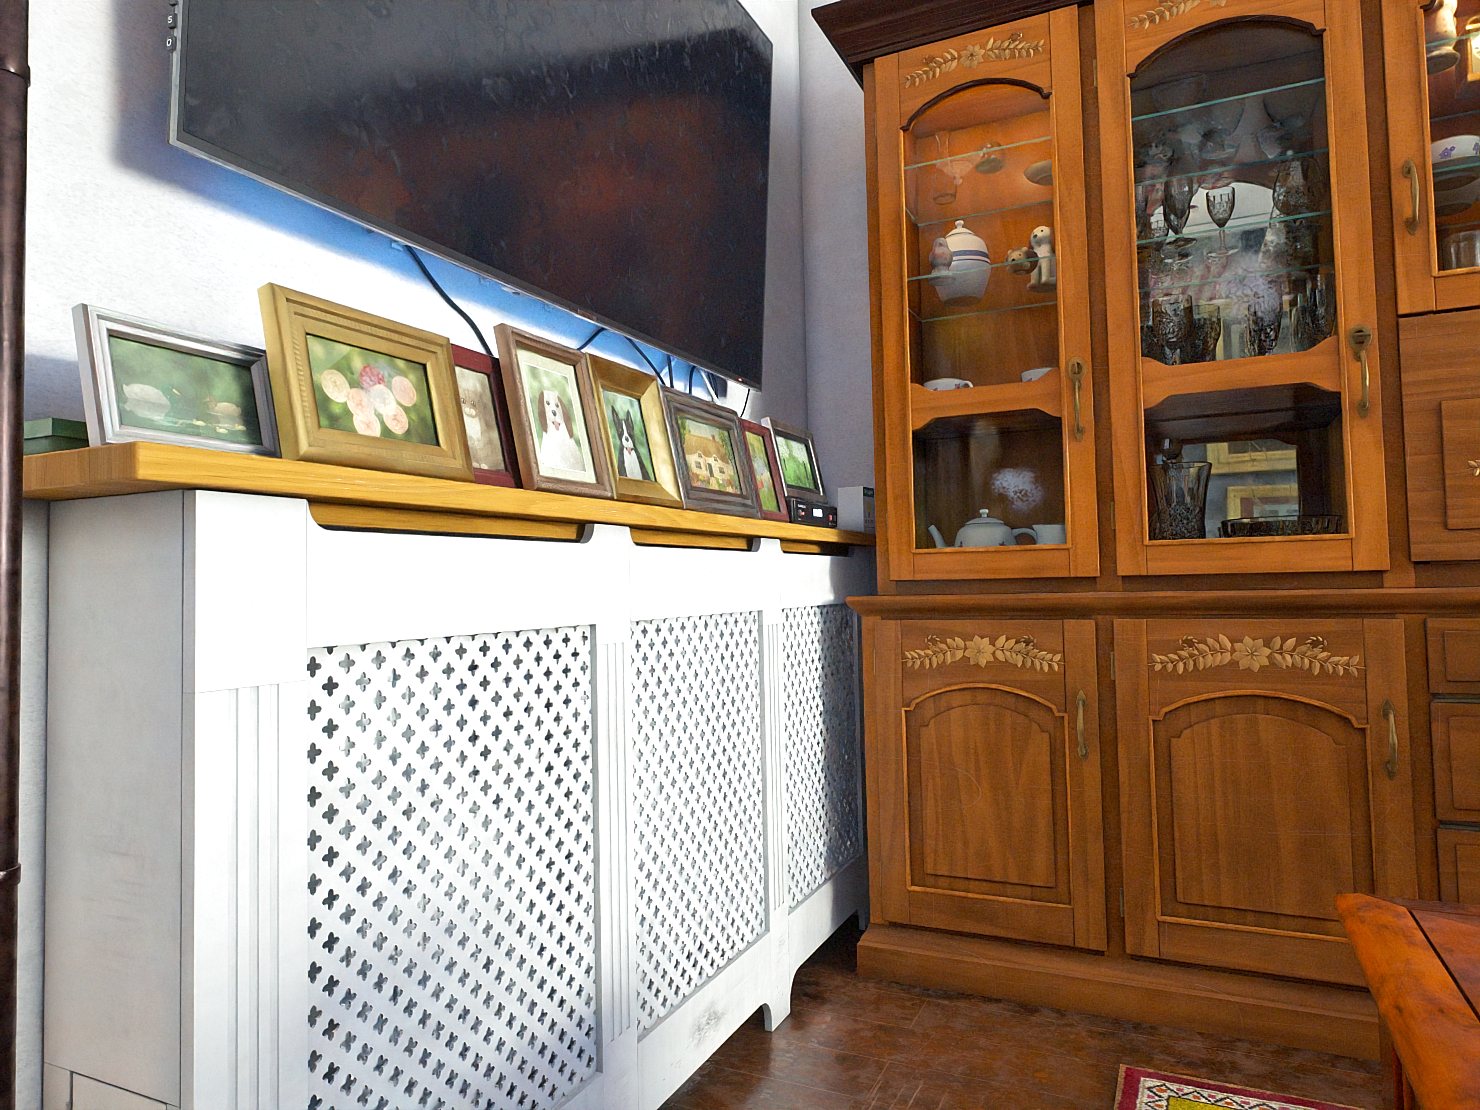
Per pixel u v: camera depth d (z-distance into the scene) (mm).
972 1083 1490
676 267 1680
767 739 1704
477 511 1029
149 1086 742
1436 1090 595
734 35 1867
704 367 1784
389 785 918
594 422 1275
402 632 927
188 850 730
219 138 893
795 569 1856
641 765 1334
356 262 1146
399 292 1208
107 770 777
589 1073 1194
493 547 1053
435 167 1145
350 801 875
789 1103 1444
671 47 1647
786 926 1748
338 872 860
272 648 796
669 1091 1349
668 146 1645
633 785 1313
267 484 776
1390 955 793
